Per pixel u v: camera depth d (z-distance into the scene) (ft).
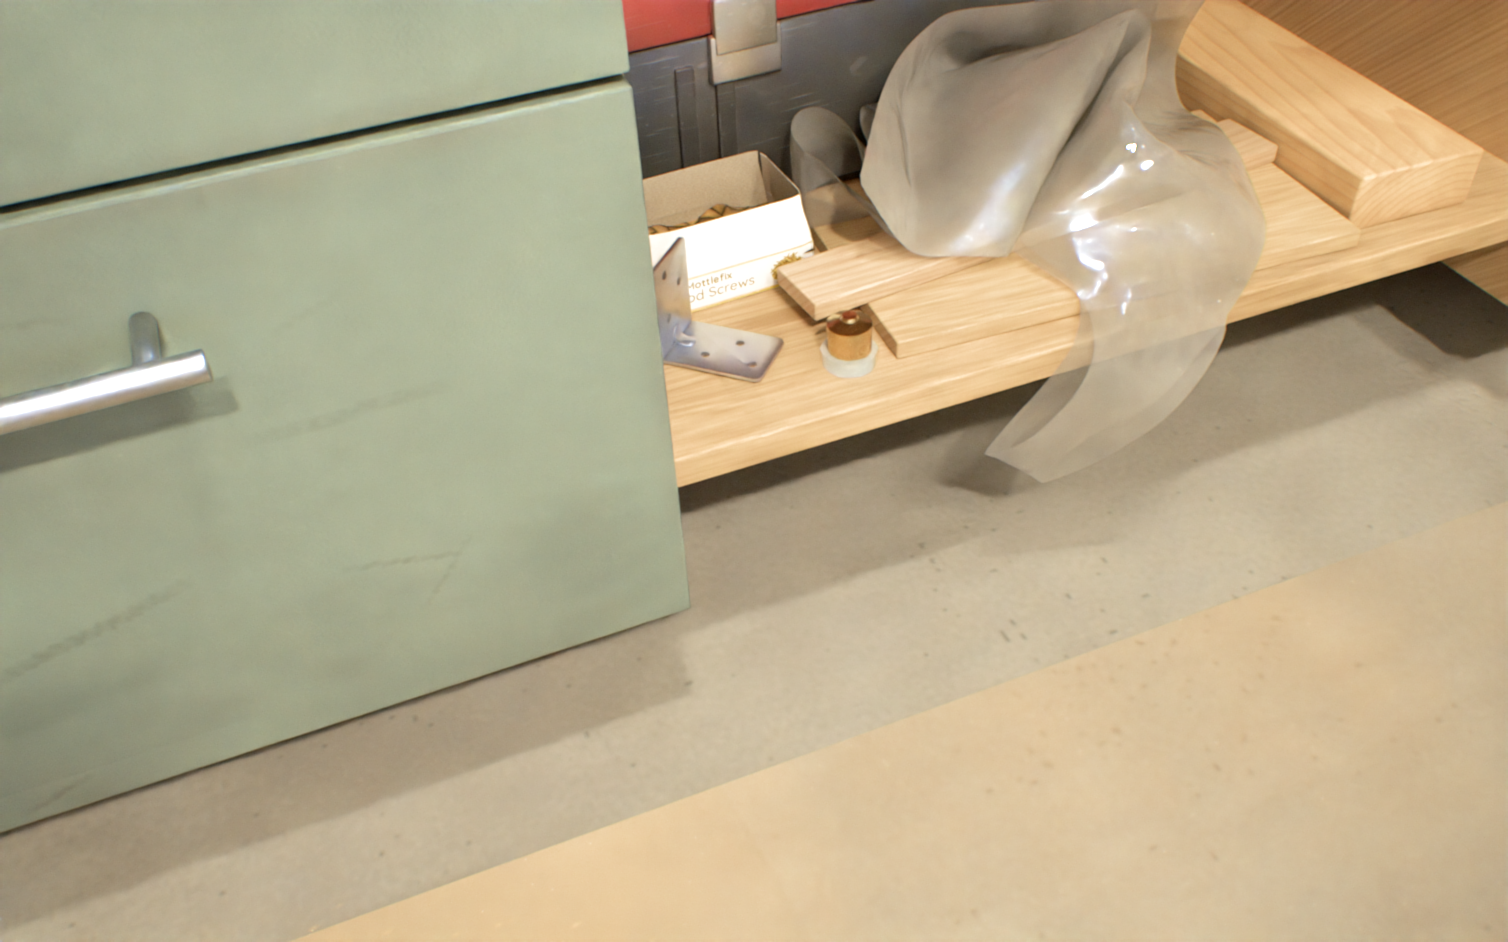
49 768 1.951
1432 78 2.890
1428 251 2.587
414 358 1.737
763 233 2.448
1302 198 2.624
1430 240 2.570
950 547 2.824
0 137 1.368
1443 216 2.626
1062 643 2.614
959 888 2.227
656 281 2.250
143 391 1.459
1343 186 2.563
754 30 2.455
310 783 2.440
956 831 2.309
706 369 2.334
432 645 2.094
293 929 2.222
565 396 1.874
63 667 1.841
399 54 1.472
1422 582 2.695
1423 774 2.356
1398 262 2.573
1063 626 2.647
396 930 2.212
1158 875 2.230
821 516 2.911
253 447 1.730
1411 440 3.017
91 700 1.899
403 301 1.676
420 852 2.322
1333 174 2.580
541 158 1.621
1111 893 2.209
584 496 2.013
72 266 1.484
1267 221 2.567
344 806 2.400
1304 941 2.132
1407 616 2.630
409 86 1.500
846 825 2.327
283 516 1.820
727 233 2.416
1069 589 2.720
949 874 2.248
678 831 2.332
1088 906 2.193
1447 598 2.660
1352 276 2.546
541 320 1.775
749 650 2.634
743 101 2.571
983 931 2.168
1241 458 2.995
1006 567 2.773
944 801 2.355
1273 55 2.912
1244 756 2.400
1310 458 2.986
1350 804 2.317
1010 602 2.700
